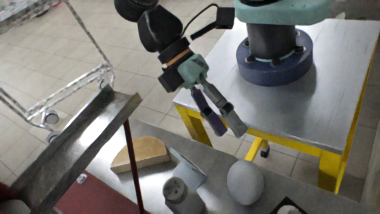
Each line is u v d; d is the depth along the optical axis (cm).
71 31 347.6
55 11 434.4
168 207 45.4
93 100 44.9
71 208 55.2
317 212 41.3
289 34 52.3
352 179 115.9
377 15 155.8
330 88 52.1
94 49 288.6
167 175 54.8
